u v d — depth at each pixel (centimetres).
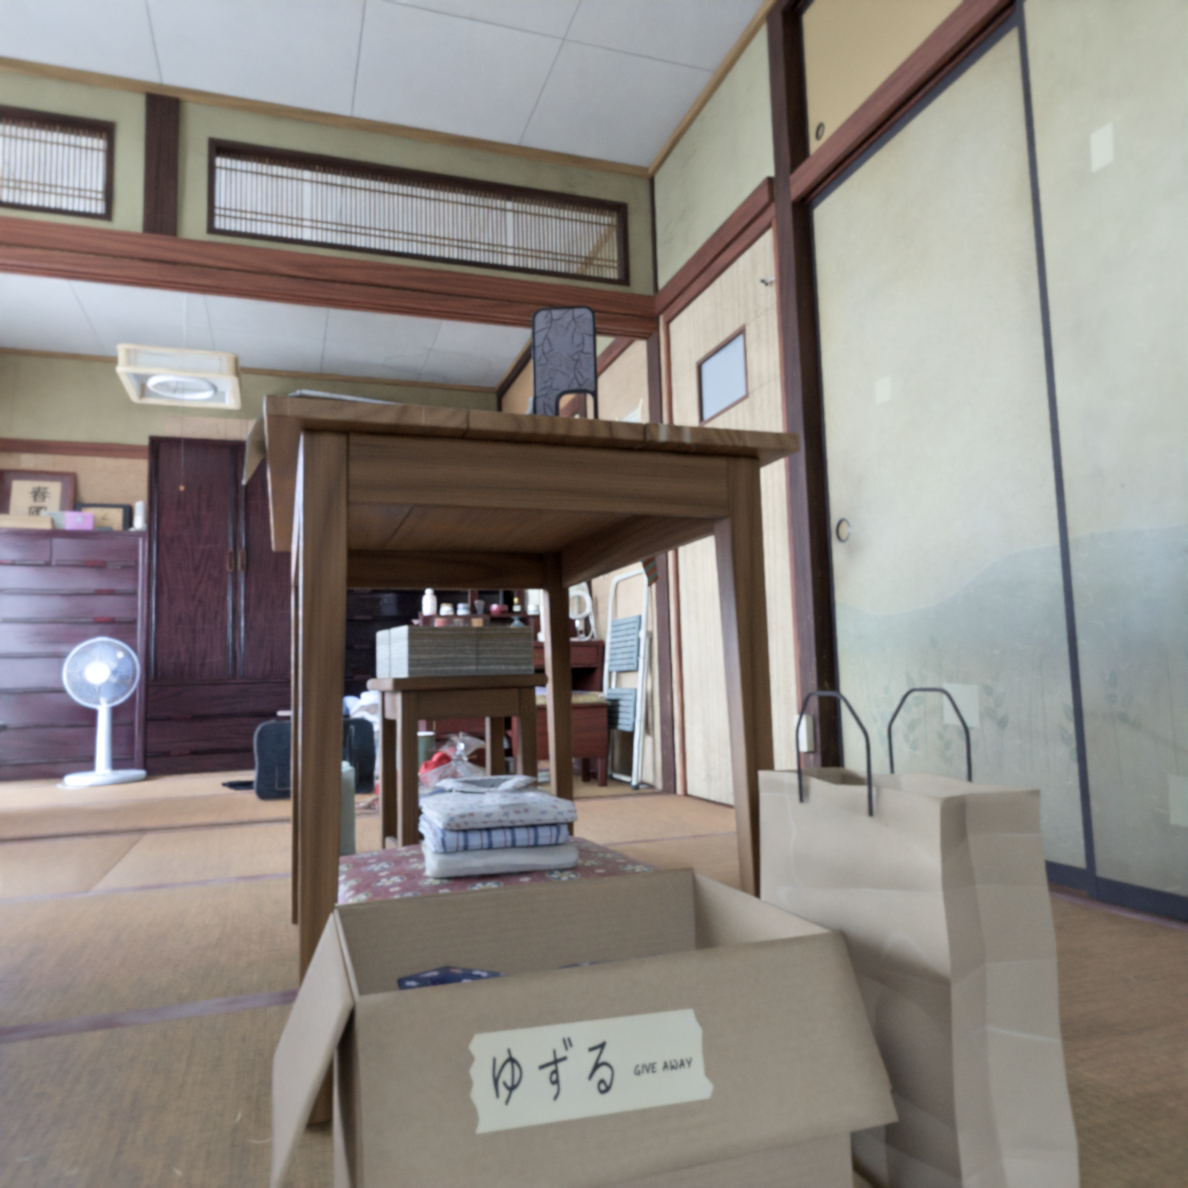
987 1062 68.7
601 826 261.8
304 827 88.5
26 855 240.6
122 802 355.7
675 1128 53.6
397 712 149.4
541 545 174.9
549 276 340.0
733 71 294.3
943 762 205.5
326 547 92.0
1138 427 155.2
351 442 93.8
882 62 228.1
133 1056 104.3
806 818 83.3
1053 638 176.4
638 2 270.0
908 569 217.4
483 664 157.0
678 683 329.2
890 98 215.8
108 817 312.4
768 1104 55.7
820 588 247.5
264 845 245.9
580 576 170.8
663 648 342.4
